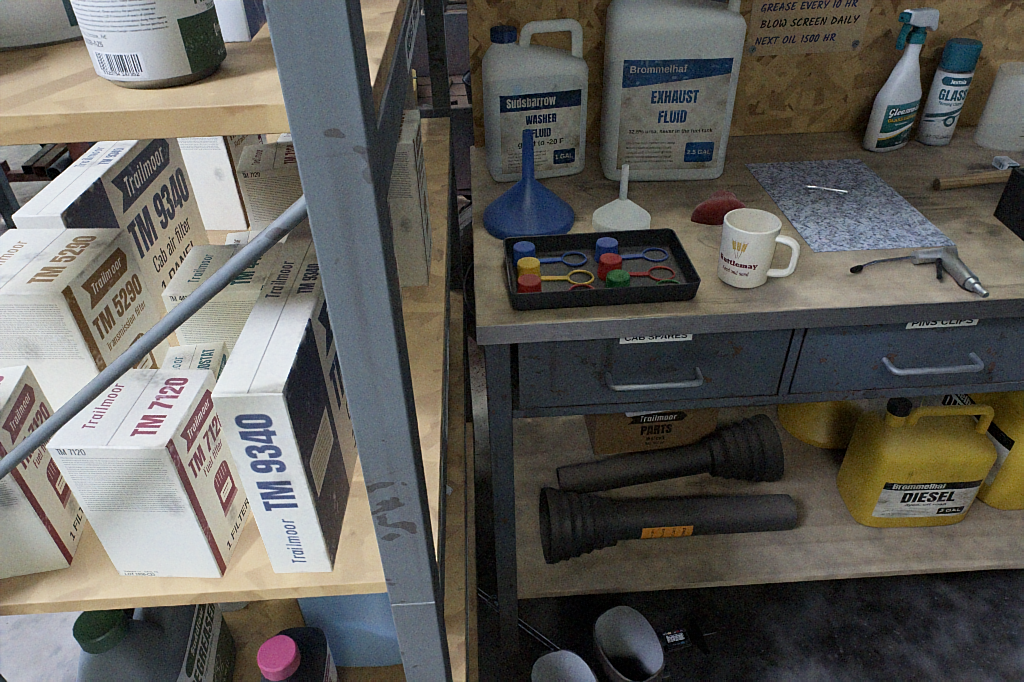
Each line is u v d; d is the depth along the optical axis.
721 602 1.670
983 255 1.148
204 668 0.860
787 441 1.804
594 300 1.048
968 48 1.387
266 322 0.558
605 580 1.497
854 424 1.786
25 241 0.675
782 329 1.089
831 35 1.456
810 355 1.123
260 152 0.953
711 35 1.229
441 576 0.628
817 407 1.796
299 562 0.600
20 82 0.400
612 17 1.253
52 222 0.723
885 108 1.427
